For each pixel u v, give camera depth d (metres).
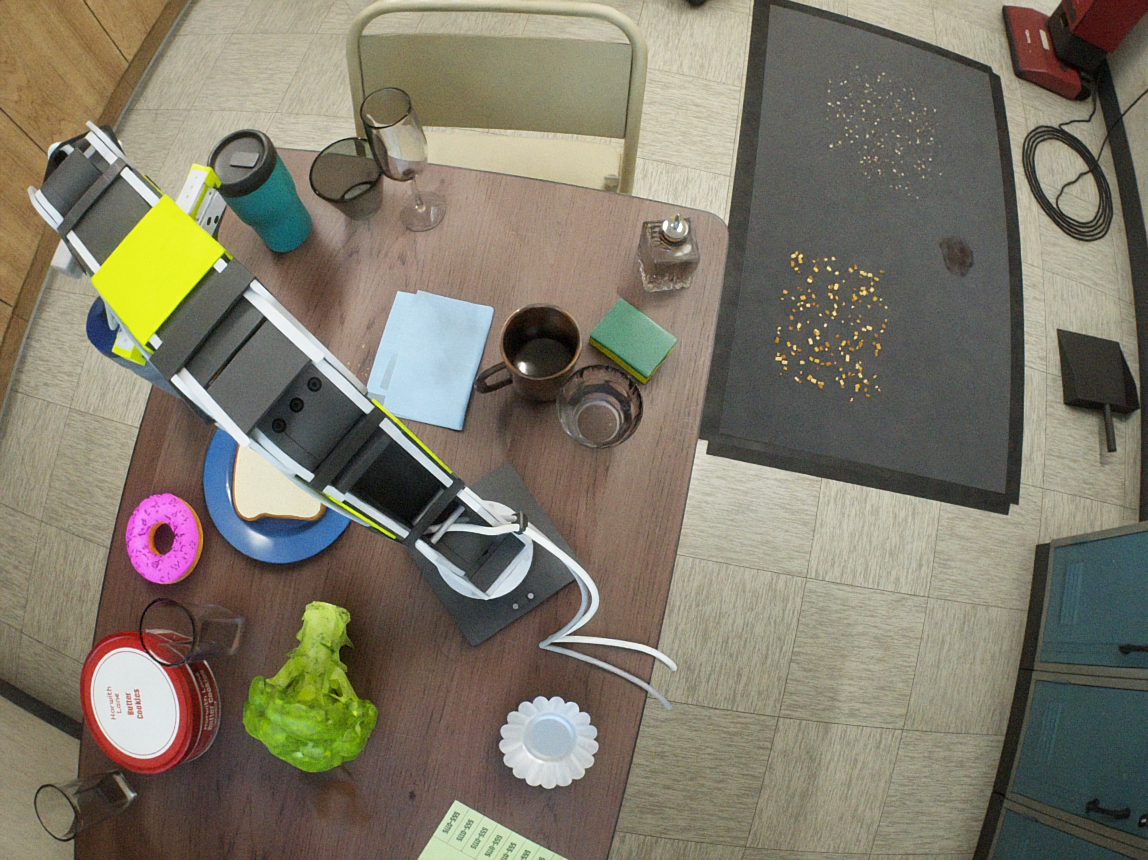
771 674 1.440
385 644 0.747
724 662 1.447
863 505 1.523
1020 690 1.391
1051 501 1.521
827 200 1.690
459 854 0.691
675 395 0.811
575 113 1.014
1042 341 1.618
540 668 0.743
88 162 0.392
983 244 1.672
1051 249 1.682
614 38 1.814
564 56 0.941
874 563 1.493
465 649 0.747
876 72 1.799
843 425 1.558
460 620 0.739
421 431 0.801
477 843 0.694
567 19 1.831
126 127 1.772
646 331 0.803
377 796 0.706
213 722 0.705
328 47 1.817
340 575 0.764
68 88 1.440
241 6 1.875
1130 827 0.838
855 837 1.347
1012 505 1.520
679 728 1.415
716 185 1.702
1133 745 0.922
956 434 1.554
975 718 1.404
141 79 1.808
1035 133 1.769
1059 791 1.089
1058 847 1.014
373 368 0.815
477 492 0.770
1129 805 0.867
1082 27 1.561
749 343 1.601
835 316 1.618
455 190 0.871
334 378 0.387
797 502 1.525
